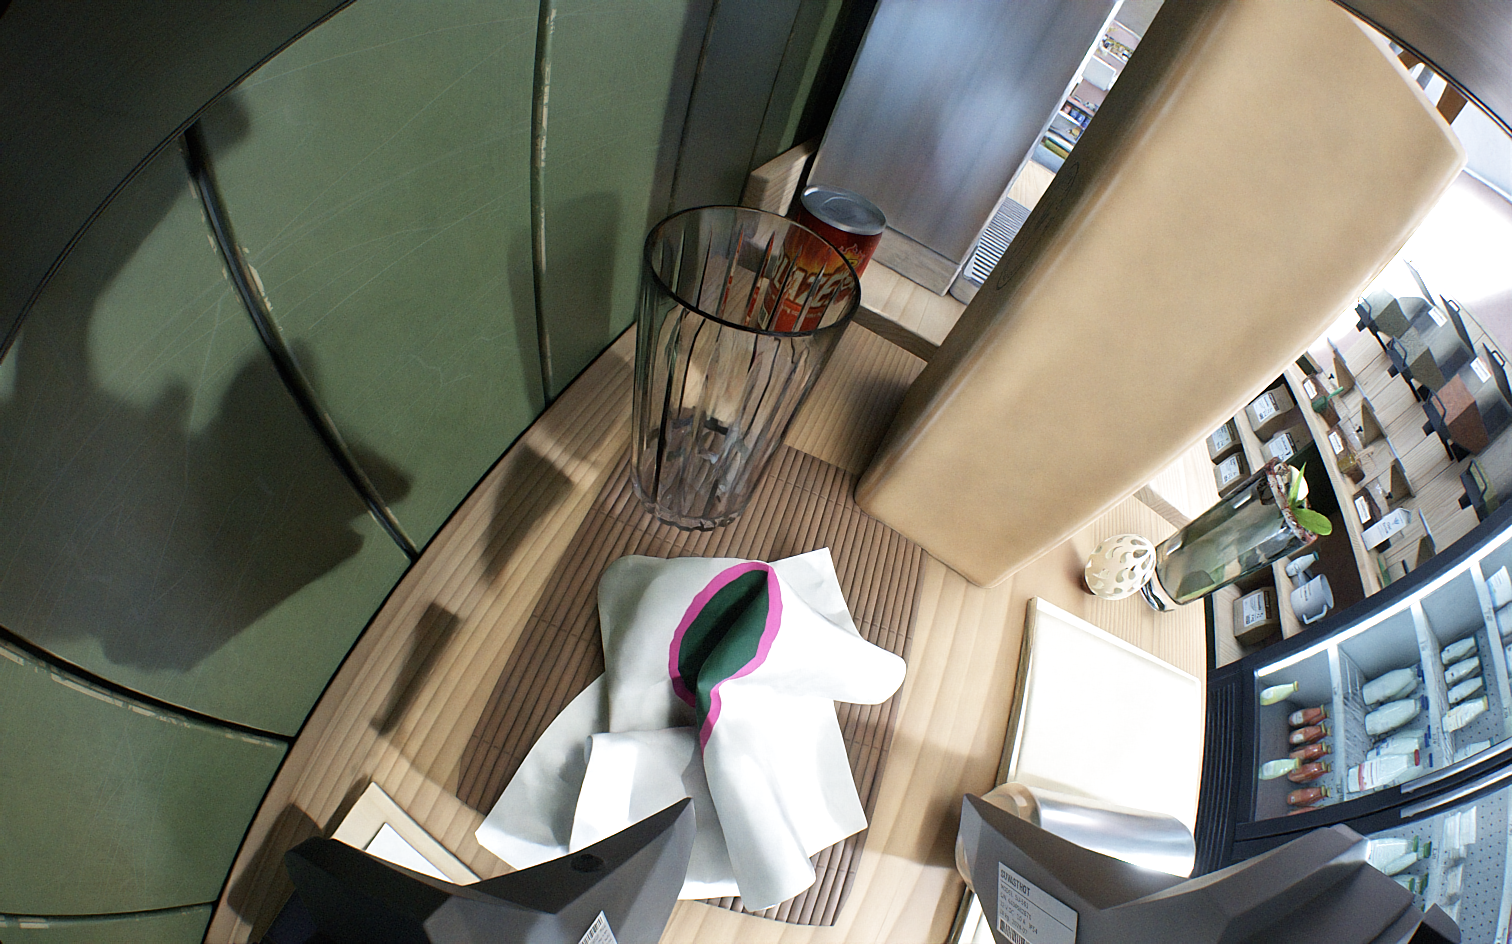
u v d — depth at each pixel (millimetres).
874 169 403
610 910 62
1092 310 162
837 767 219
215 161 51
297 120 66
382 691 181
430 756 175
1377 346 1273
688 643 200
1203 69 82
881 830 213
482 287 180
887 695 220
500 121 134
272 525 120
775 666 182
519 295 208
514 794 159
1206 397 154
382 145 97
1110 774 244
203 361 74
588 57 148
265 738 133
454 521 236
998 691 270
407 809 158
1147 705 279
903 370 394
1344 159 69
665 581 200
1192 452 497
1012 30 263
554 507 257
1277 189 92
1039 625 290
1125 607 333
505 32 107
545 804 164
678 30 180
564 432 282
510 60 118
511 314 210
